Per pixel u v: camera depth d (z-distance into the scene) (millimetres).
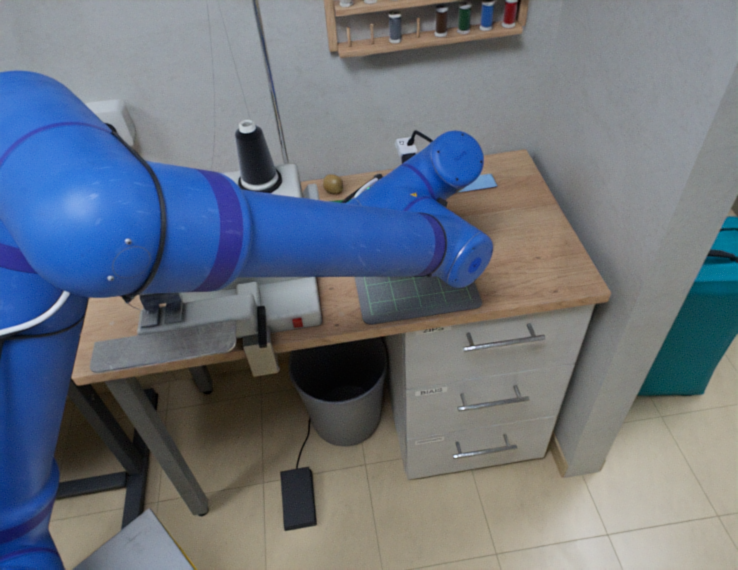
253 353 1131
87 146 532
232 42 1241
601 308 1312
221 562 1617
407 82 1363
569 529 1622
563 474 1703
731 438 1772
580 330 1301
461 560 1584
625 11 1051
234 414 1920
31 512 805
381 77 1345
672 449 1758
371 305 1199
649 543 1587
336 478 1754
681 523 1617
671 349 1669
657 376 1765
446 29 1251
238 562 1614
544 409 1530
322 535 1648
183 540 1663
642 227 1098
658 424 1814
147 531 1080
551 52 1366
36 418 735
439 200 1042
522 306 1178
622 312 1221
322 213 709
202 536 1667
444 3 1249
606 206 1220
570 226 1324
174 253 545
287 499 1682
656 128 1010
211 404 1951
